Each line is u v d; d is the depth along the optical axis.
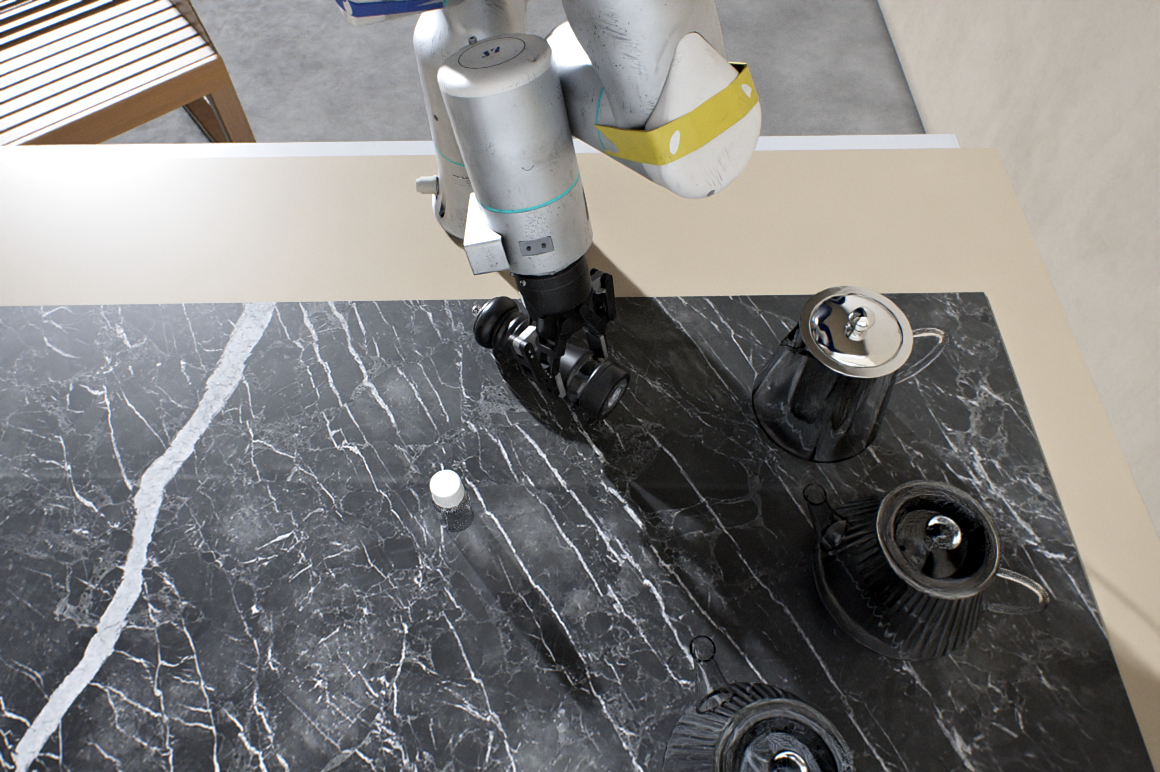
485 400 0.916
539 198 0.683
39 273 1.017
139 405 0.913
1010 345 0.958
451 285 1.006
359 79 2.413
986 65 1.950
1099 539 0.831
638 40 0.540
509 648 0.772
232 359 0.945
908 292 1.000
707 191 0.621
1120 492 0.859
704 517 0.841
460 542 0.827
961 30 2.068
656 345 0.955
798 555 0.820
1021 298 0.995
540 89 0.629
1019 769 0.716
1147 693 0.752
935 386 0.925
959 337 0.961
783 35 2.521
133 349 0.953
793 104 2.353
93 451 0.882
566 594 0.799
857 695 0.749
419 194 1.088
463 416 0.905
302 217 1.066
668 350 0.951
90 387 0.925
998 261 1.026
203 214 1.069
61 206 1.077
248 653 0.770
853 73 2.425
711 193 0.630
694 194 0.617
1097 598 0.799
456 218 1.030
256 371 0.937
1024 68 1.791
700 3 0.543
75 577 0.809
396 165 1.117
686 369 0.937
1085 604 0.793
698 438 0.890
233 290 1.002
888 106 2.348
